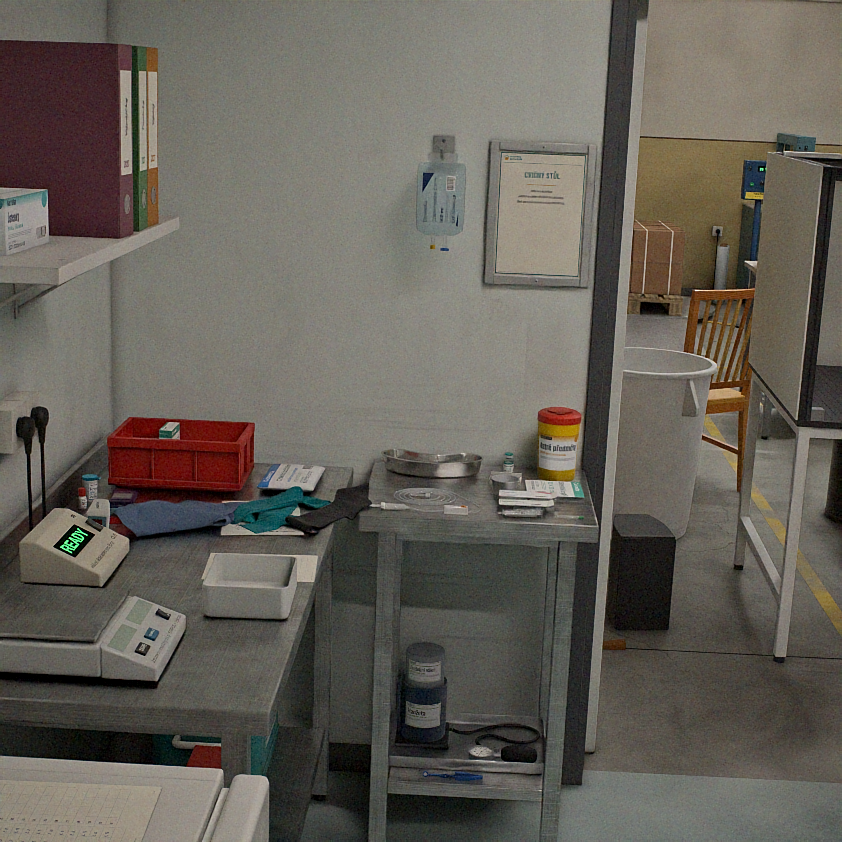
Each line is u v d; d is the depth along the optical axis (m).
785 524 5.912
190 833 1.727
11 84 2.278
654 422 5.416
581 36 3.191
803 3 11.832
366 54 3.222
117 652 2.111
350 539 3.503
